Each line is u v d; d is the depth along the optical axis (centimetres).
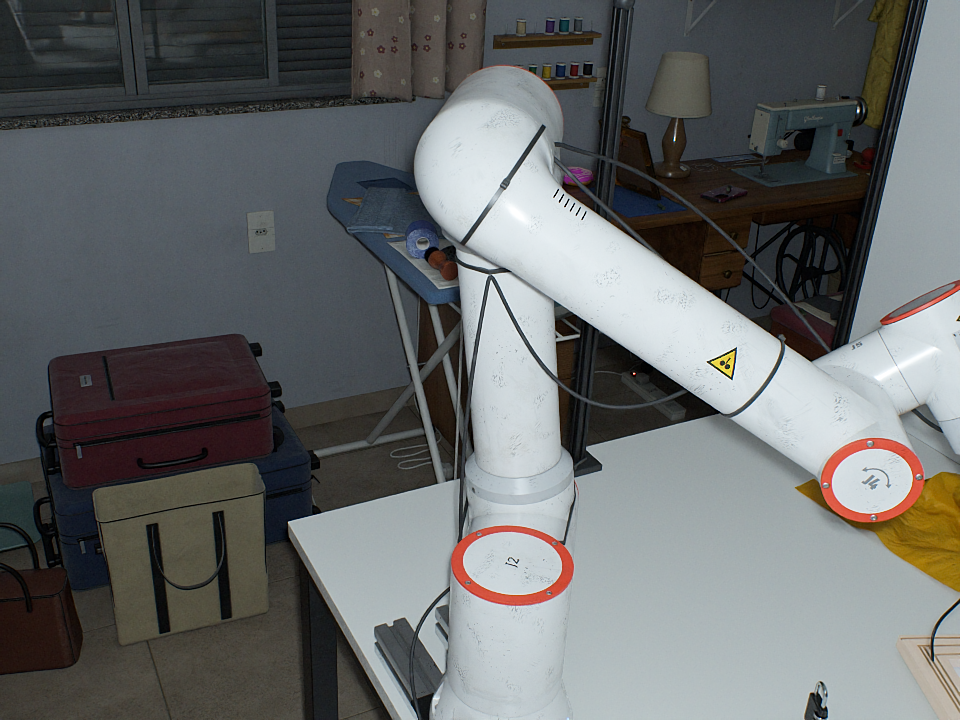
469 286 96.4
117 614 227.8
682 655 123.5
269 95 275.2
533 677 96.5
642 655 123.2
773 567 139.4
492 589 93.3
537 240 78.3
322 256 300.5
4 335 268.7
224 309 293.7
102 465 240.4
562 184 291.2
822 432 82.2
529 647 94.5
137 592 227.5
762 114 312.1
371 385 327.8
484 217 78.1
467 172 78.6
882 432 82.0
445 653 122.0
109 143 260.0
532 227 78.0
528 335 97.3
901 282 169.2
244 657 231.7
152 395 243.0
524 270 80.2
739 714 115.4
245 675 226.9
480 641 94.8
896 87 161.0
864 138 380.0
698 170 326.1
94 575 247.2
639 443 166.7
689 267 304.3
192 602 234.2
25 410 280.0
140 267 277.4
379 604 129.3
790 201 301.5
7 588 217.5
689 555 141.0
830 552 142.9
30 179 255.2
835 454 82.1
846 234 344.6
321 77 289.0
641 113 329.9
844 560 141.5
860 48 360.2
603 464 160.6
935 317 88.4
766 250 381.9
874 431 82.1
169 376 249.7
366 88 276.3
